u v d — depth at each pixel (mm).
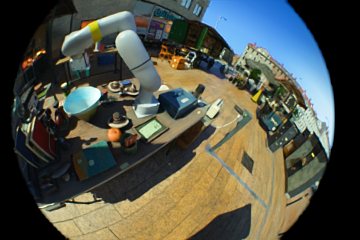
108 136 374
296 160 1161
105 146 349
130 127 488
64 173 168
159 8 4645
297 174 778
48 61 1312
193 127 1019
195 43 3917
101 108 501
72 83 1431
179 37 4143
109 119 443
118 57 3256
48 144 166
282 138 1548
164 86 896
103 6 2163
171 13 5731
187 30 3844
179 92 721
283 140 1523
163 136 516
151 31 6308
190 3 5267
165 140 502
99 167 280
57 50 1940
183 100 658
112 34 4350
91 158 287
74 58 211
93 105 331
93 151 310
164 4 4412
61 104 380
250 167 1387
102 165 291
